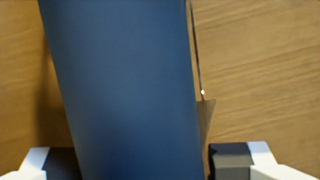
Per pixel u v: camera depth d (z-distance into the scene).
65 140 0.276
